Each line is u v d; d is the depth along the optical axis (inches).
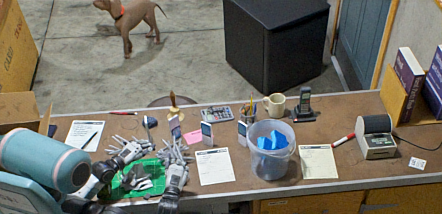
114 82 159.71
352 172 82.13
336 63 166.32
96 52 171.02
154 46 173.76
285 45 143.01
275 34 138.09
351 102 94.56
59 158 51.21
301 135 88.32
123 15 157.24
